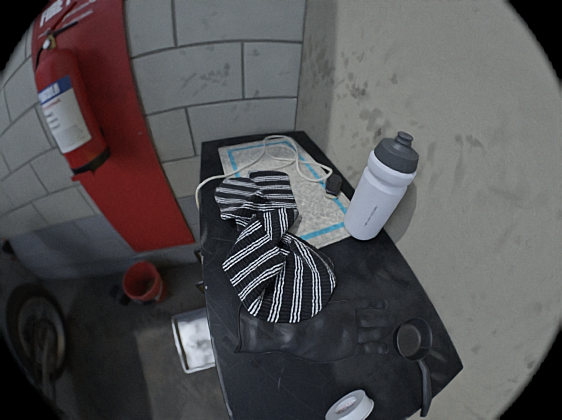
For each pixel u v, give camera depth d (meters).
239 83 0.549
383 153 0.225
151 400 0.566
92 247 0.822
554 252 0.058
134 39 0.333
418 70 0.203
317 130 0.565
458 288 0.201
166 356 0.774
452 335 0.198
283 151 0.538
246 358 0.201
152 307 0.961
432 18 0.136
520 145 0.098
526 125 0.083
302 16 0.426
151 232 0.881
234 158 0.503
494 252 0.147
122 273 1.081
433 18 0.135
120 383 0.577
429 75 0.189
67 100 0.260
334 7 0.306
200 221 0.355
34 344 0.265
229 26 0.406
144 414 0.487
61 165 0.469
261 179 0.429
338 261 0.310
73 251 0.784
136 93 0.443
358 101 0.358
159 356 0.764
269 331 0.222
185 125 0.593
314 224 0.359
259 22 0.418
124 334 0.800
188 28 0.374
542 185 0.077
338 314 0.236
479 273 0.167
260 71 0.537
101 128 0.456
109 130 0.480
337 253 0.321
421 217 0.270
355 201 0.300
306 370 0.193
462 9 0.086
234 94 0.572
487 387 0.090
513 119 0.098
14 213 0.420
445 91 0.176
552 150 0.055
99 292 0.943
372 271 0.297
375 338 0.215
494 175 0.141
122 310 0.903
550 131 0.052
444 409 0.152
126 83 0.406
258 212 0.352
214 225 0.351
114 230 0.803
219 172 0.464
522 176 0.103
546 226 0.073
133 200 0.712
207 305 0.248
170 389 0.643
